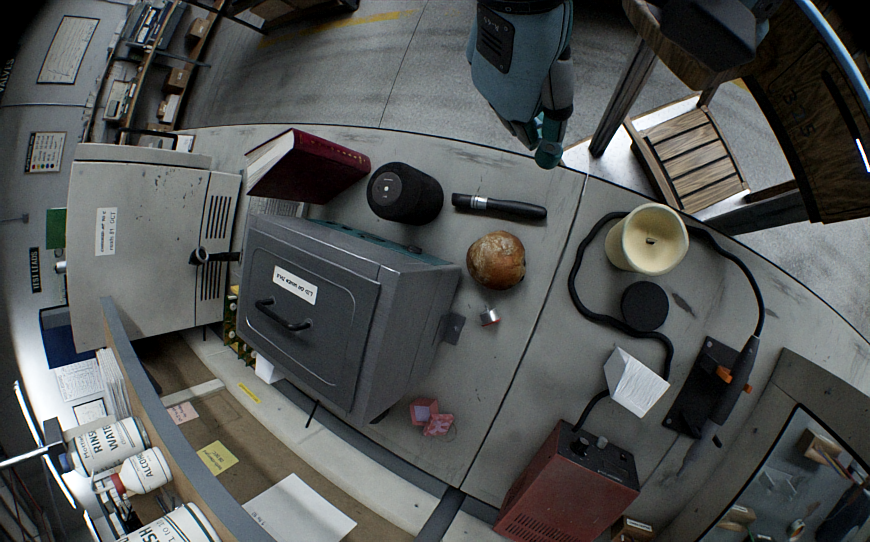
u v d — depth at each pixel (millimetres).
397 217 487
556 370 528
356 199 648
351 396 411
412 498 649
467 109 1381
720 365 375
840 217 138
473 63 175
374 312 383
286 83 1863
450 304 573
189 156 606
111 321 424
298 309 431
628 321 439
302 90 1801
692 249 401
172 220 635
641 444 472
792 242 794
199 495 264
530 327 538
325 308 407
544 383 540
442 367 619
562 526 428
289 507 542
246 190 816
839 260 626
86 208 384
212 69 2380
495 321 533
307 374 443
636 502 482
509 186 516
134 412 398
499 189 524
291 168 483
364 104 1612
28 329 1492
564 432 484
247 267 476
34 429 1363
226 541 266
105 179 407
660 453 457
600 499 397
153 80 2148
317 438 737
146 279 614
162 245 631
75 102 1274
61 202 1672
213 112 2360
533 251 517
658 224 297
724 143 692
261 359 684
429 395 641
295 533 487
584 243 470
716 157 716
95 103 1558
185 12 1887
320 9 1542
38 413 1609
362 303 380
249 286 479
